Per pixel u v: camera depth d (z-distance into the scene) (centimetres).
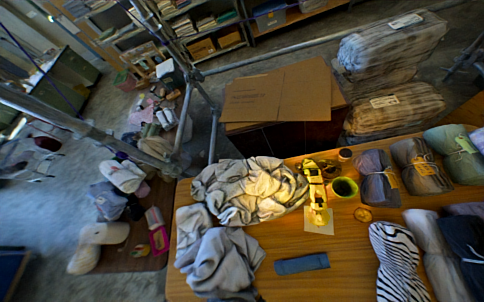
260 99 131.6
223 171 110.8
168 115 170.6
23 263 227.5
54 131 420.2
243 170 111.5
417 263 67.7
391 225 74.5
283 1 272.9
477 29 196.6
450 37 202.6
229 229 96.3
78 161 325.7
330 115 106.2
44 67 383.6
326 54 253.2
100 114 386.8
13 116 542.3
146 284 178.7
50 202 293.7
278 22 290.9
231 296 77.7
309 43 142.6
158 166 114.6
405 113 113.5
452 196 79.9
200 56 341.4
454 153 80.9
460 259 65.0
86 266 116.5
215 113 213.6
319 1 290.8
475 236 58.2
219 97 283.9
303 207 97.5
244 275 80.3
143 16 124.1
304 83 125.2
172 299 96.4
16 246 257.1
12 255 219.4
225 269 81.9
